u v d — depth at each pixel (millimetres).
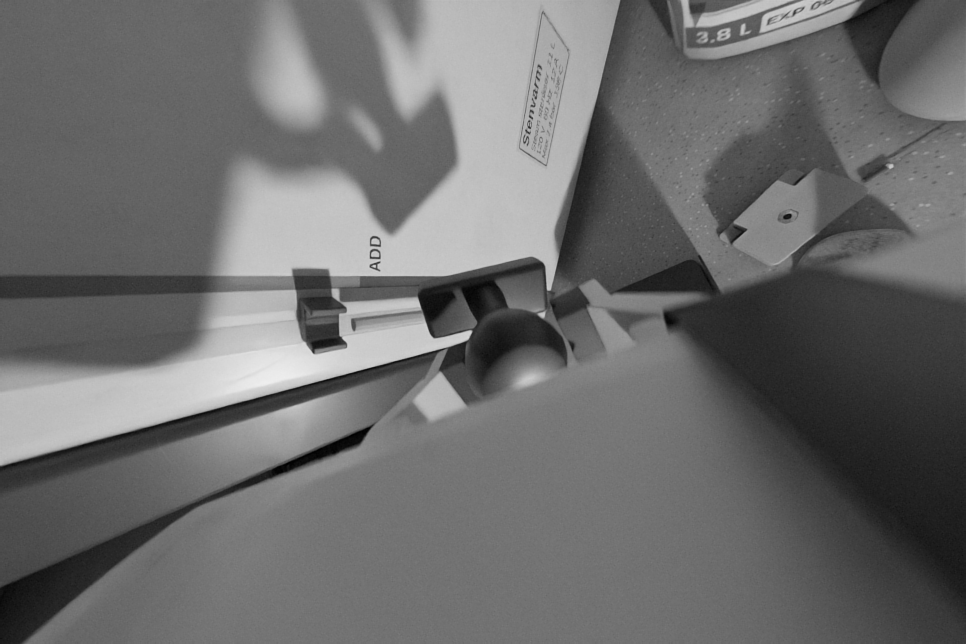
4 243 67
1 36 60
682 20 189
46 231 71
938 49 127
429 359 199
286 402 132
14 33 61
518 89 176
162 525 2178
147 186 81
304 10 93
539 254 265
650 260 262
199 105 83
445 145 150
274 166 100
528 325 61
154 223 84
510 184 200
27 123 65
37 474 84
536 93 189
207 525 53
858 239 171
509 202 206
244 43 86
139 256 84
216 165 89
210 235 94
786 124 193
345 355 146
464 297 104
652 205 255
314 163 109
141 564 54
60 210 72
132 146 77
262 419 125
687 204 237
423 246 161
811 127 185
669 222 248
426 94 133
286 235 110
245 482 2614
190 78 80
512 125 183
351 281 135
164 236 86
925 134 157
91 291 79
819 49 179
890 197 168
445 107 143
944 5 121
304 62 97
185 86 80
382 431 62
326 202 116
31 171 67
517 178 204
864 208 175
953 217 155
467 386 79
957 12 117
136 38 72
